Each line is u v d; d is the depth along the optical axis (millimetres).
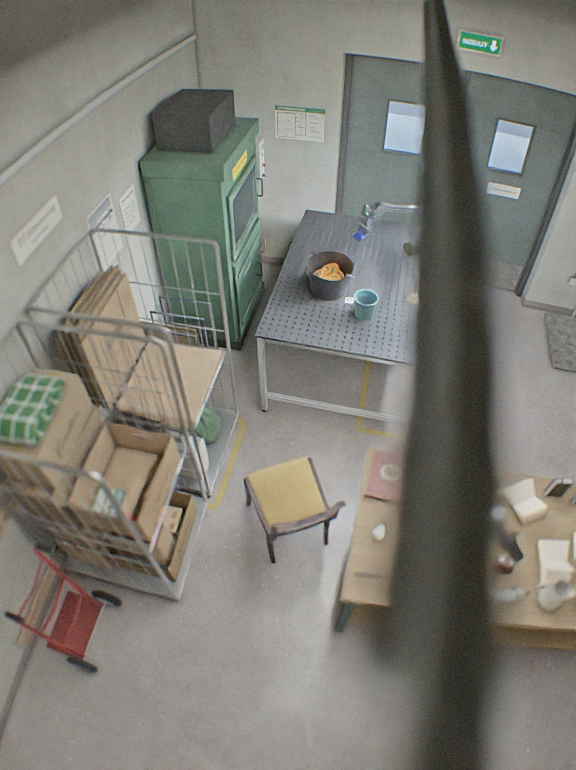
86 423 2485
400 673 358
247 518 3422
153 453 2753
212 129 3079
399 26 3157
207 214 3387
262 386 3767
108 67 2540
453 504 370
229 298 3959
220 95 3214
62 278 2657
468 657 297
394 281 3701
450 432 412
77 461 2417
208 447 3590
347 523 3402
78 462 2428
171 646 2850
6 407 2097
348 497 3528
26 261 2311
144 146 3232
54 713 2514
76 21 2111
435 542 352
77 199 2625
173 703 2623
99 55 2415
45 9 1853
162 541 2734
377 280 3705
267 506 2982
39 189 2273
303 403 3793
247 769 2385
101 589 3063
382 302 3549
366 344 3287
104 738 2449
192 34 3452
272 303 3531
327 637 2907
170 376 2316
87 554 2611
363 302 3464
